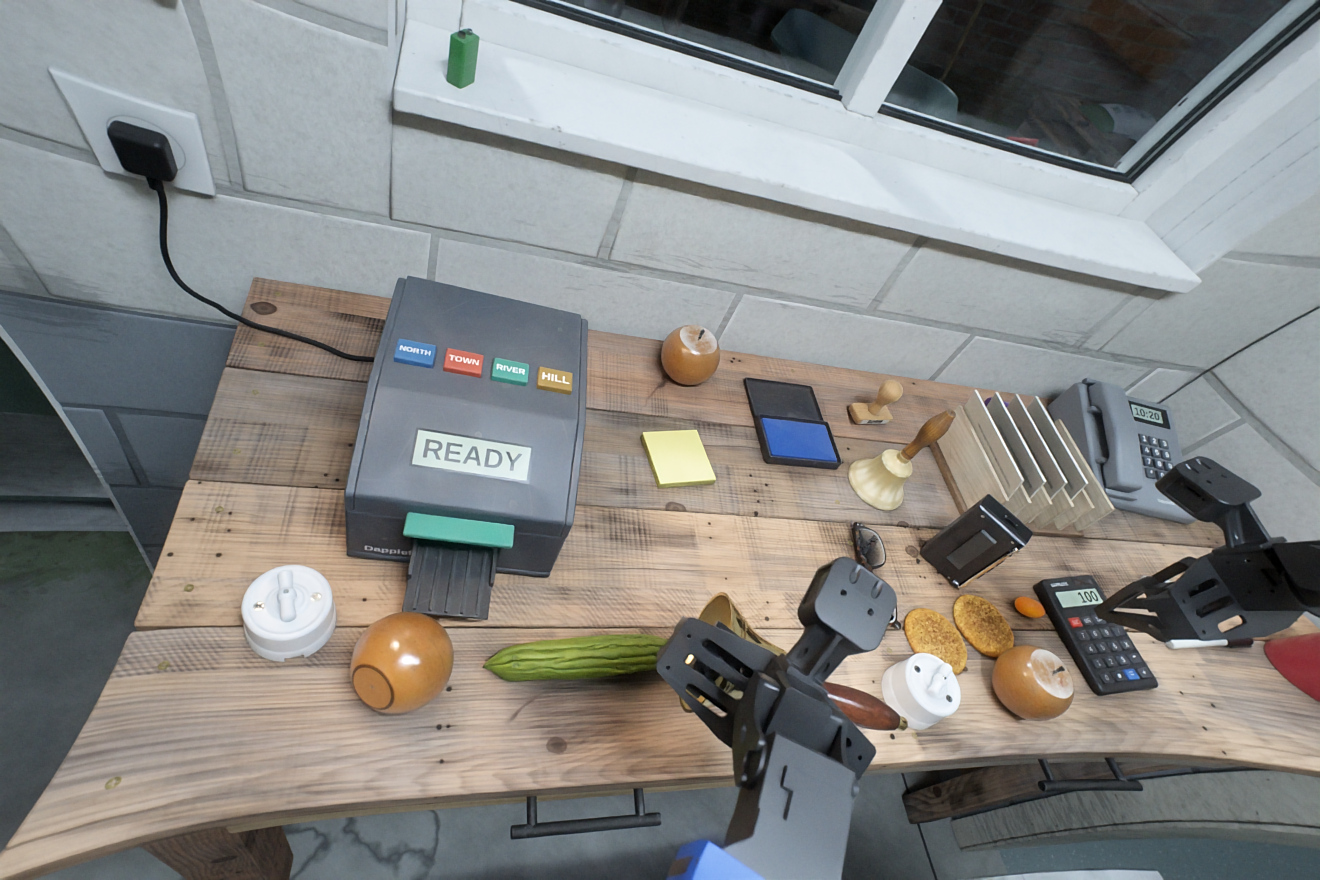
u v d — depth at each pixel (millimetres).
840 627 410
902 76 3188
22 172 704
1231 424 1181
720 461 863
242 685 549
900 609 813
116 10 606
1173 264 1009
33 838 480
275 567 611
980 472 928
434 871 1258
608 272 873
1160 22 4581
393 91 663
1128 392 1241
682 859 307
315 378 742
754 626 735
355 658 533
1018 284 983
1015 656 755
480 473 589
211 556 600
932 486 964
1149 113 4971
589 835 1374
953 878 1563
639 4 4004
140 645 546
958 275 954
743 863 297
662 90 820
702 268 886
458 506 579
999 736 751
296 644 553
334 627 594
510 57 746
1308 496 1098
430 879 1249
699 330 899
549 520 600
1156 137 1035
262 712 542
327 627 577
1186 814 1205
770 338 1007
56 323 841
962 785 1467
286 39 620
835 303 969
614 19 809
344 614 606
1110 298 1033
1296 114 963
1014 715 775
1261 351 1159
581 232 818
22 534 1391
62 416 962
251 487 648
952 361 1108
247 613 542
